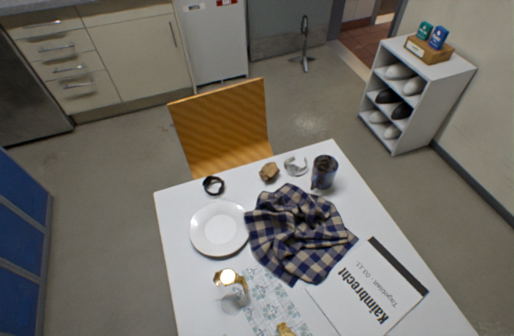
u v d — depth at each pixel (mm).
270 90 2507
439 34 1532
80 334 1373
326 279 789
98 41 1834
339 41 2996
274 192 973
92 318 1415
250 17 2450
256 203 948
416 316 734
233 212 917
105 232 1700
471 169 1816
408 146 1992
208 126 1235
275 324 727
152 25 1876
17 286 1296
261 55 2762
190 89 2401
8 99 1863
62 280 1532
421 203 1781
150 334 1368
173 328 1381
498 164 1643
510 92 1475
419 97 1742
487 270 1521
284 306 753
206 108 1175
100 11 1719
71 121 2195
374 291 767
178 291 783
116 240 1667
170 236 883
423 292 763
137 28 1858
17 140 2088
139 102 2323
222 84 2572
